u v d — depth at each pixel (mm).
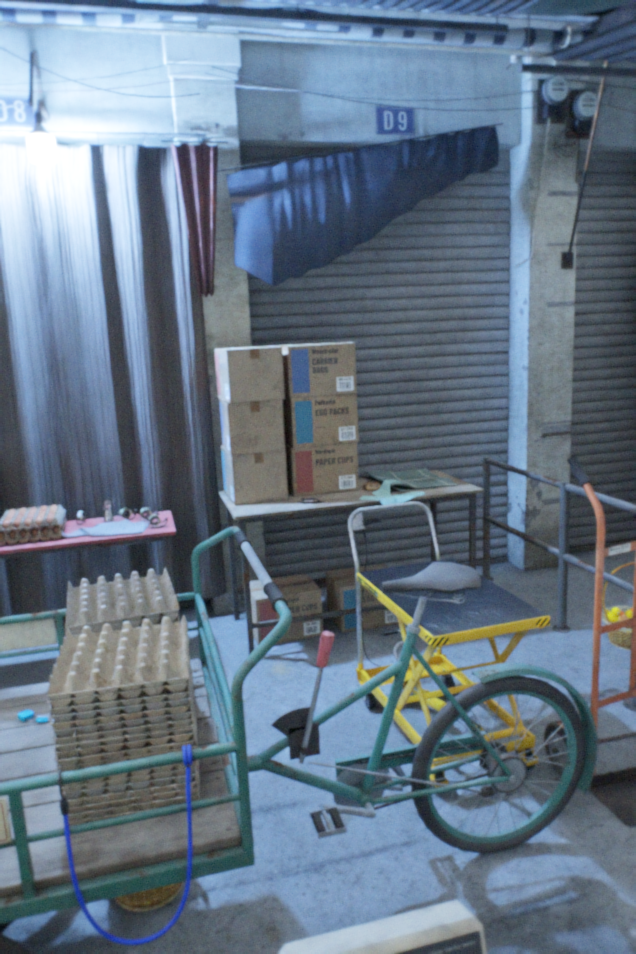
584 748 2232
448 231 4405
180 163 3571
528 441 4571
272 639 1457
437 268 4431
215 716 2025
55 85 3617
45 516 3397
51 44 3579
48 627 2222
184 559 4141
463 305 4523
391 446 4576
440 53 4072
